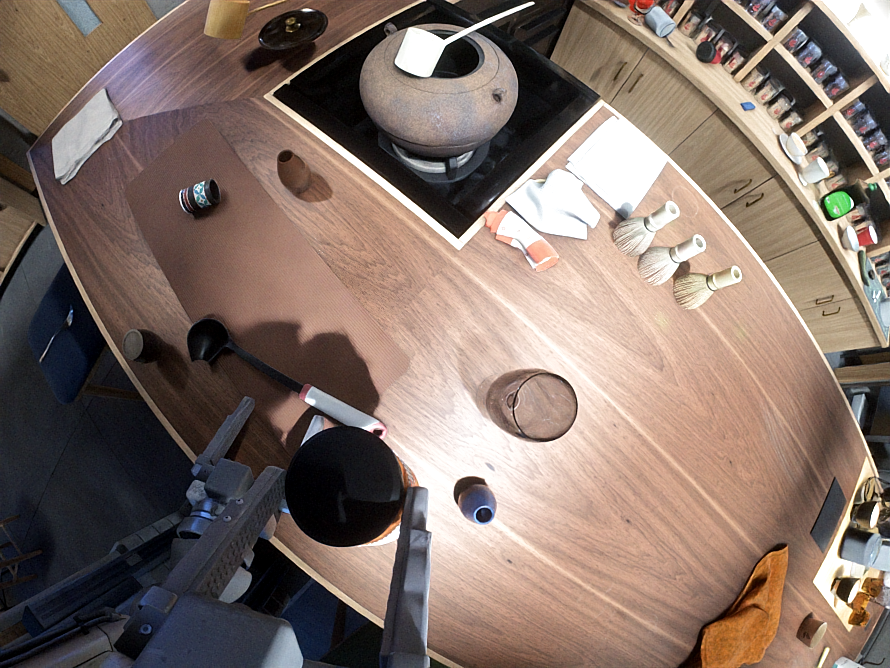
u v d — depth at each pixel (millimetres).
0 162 937
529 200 480
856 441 495
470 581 401
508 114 504
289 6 543
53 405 1170
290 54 516
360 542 149
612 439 449
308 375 427
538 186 488
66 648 77
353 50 520
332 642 706
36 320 631
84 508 1104
